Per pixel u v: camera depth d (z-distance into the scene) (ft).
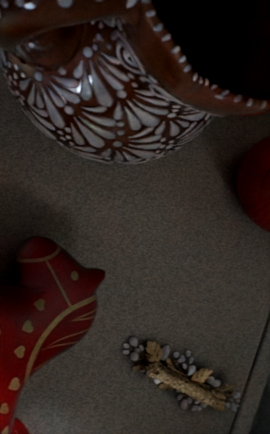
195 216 1.188
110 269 1.079
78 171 1.033
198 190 1.190
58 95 0.768
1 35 0.557
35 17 0.518
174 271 1.164
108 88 0.744
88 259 1.051
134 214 1.104
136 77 0.705
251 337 1.297
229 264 1.248
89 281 0.920
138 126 0.797
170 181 1.149
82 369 1.053
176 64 0.586
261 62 0.780
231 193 1.242
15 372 0.831
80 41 0.718
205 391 1.192
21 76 0.783
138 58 0.631
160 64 0.604
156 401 1.153
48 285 0.874
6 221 0.960
